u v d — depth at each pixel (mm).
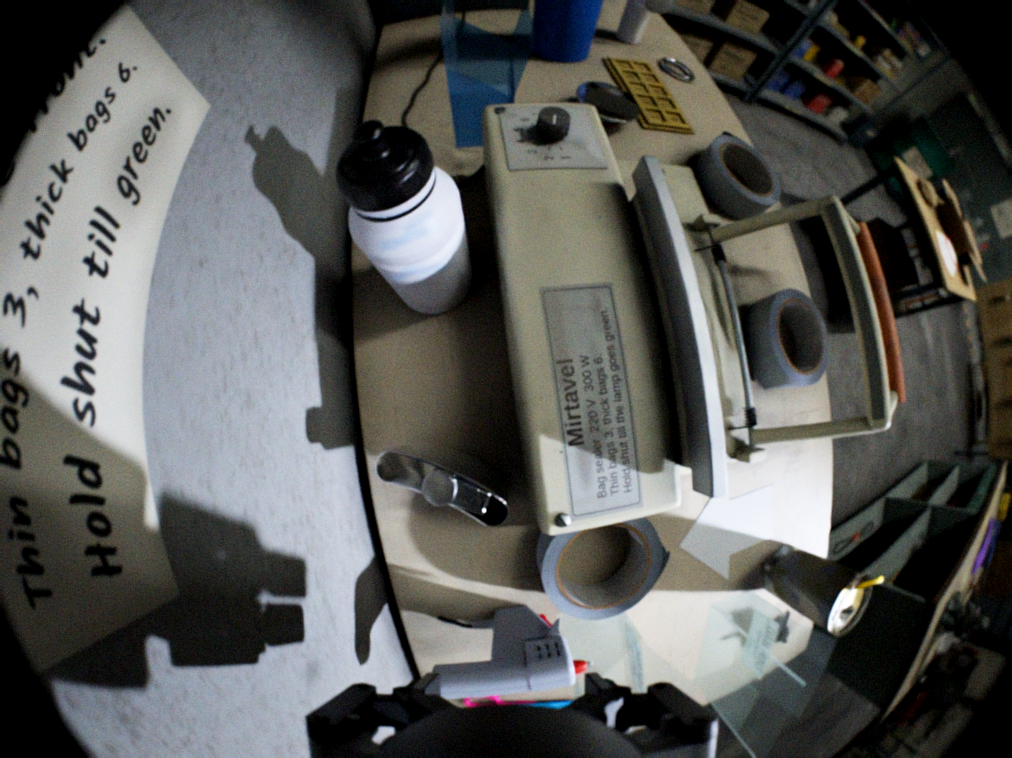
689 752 58
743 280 333
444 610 301
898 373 193
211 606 95
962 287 520
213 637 87
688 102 346
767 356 297
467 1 313
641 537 269
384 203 145
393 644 286
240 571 124
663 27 361
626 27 314
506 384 314
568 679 198
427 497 202
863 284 184
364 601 257
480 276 317
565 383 211
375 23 323
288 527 180
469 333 314
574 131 220
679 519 317
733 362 309
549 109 197
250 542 139
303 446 219
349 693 95
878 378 183
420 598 300
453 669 208
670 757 59
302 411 224
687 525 317
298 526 192
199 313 120
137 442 76
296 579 172
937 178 912
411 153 135
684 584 314
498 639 247
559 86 335
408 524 304
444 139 323
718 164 291
